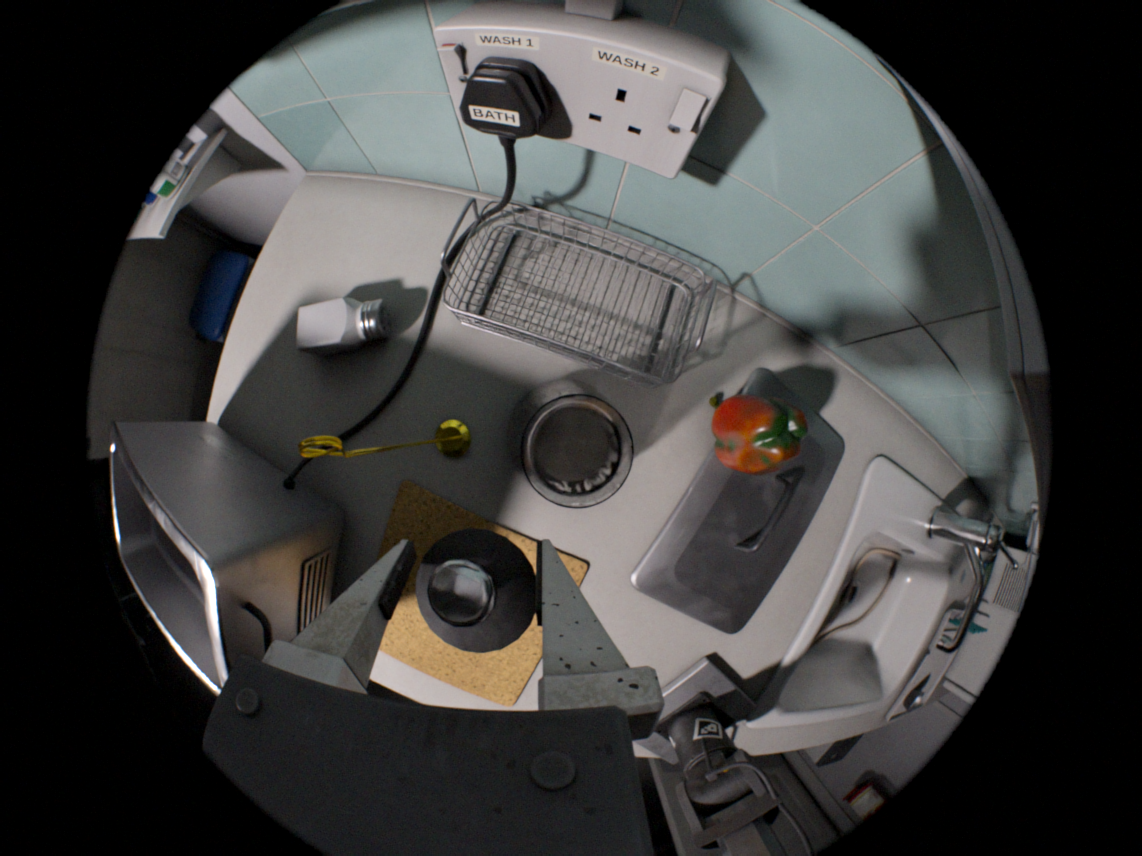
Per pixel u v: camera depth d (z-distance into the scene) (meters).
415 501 0.335
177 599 0.172
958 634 0.213
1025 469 0.183
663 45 0.089
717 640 0.358
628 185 0.249
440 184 0.325
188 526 0.140
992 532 0.217
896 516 0.360
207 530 0.154
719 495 0.341
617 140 0.156
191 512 0.154
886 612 0.503
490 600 0.094
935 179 0.078
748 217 0.224
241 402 0.323
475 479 0.340
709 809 0.196
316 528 0.268
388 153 0.271
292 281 0.323
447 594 0.092
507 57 0.107
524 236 0.336
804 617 0.364
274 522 0.222
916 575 0.470
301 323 0.280
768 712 0.358
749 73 0.100
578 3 0.077
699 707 0.339
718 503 0.341
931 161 0.069
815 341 0.350
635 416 0.346
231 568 0.152
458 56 0.104
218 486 0.208
